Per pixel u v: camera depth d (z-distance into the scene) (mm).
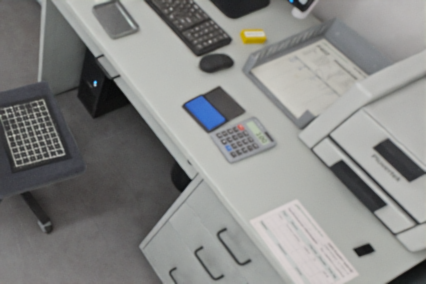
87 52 1800
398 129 862
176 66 1193
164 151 1951
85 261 1697
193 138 1074
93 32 1259
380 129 868
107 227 1768
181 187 1812
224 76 1175
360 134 910
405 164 829
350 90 896
